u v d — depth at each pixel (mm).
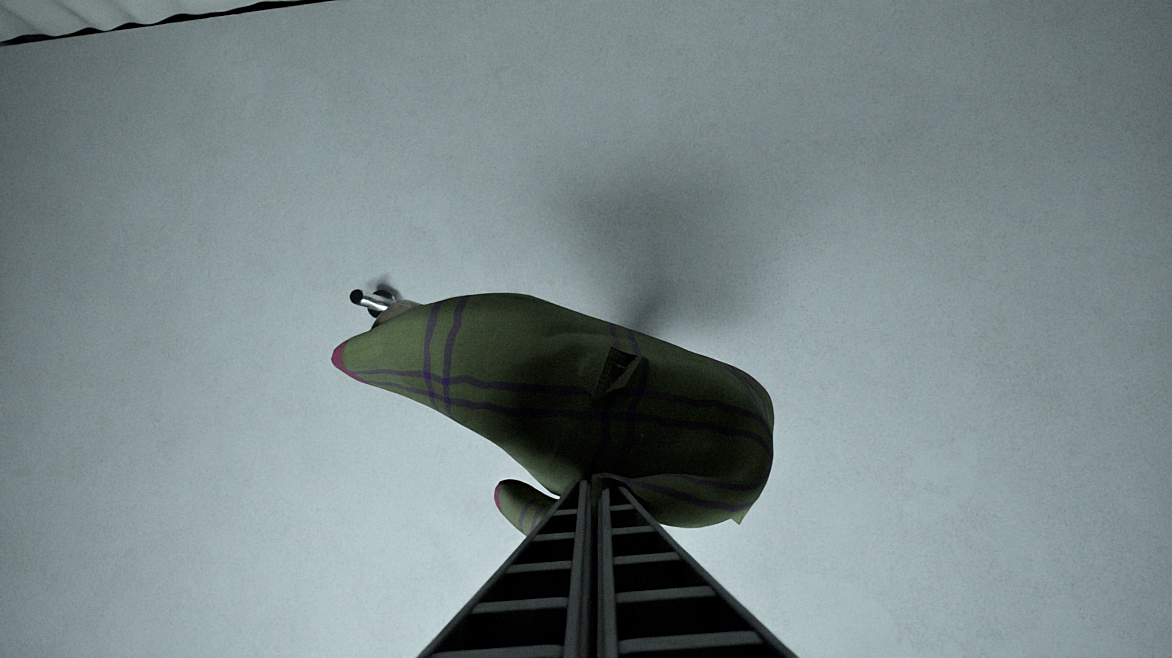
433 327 120
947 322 409
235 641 464
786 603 398
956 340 406
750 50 469
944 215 422
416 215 499
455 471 455
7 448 535
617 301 455
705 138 464
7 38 620
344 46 542
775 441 417
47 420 532
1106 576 368
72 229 564
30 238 571
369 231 505
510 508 136
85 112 586
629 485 103
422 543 450
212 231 534
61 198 573
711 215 453
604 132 480
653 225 460
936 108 435
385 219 504
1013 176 418
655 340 150
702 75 473
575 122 487
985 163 423
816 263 432
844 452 407
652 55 484
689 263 449
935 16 447
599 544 82
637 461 114
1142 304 390
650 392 115
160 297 532
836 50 457
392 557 453
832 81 453
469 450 456
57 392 535
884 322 417
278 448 486
